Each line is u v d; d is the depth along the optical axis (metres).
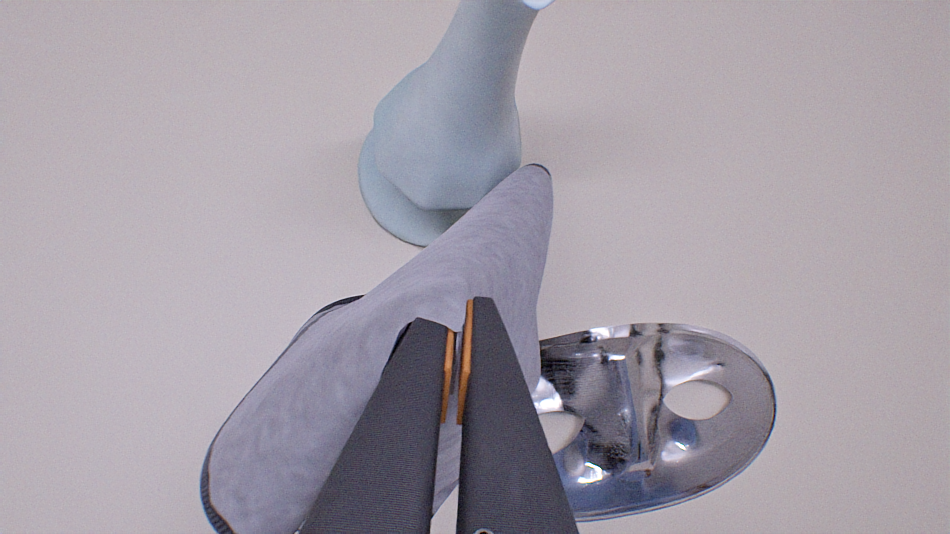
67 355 0.318
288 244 0.344
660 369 0.352
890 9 0.433
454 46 0.220
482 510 0.093
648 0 0.404
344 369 0.148
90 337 0.321
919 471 0.380
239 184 0.345
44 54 0.340
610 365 0.334
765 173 0.396
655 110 0.392
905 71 0.426
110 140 0.338
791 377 0.377
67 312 0.321
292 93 0.358
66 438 0.312
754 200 0.392
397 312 0.138
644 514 0.350
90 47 0.345
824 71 0.416
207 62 0.353
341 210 0.352
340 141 0.358
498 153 0.282
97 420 0.315
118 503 0.311
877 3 0.432
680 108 0.395
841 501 0.369
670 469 0.346
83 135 0.337
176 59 0.351
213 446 0.190
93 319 0.323
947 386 0.392
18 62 0.338
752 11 0.415
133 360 0.322
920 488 0.378
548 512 0.094
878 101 0.419
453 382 0.134
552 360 0.343
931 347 0.395
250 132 0.351
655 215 0.380
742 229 0.388
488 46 0.209
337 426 0.151
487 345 0.126
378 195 0.346
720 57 0.405
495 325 0.131
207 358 0.328
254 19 0.362
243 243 0.340
